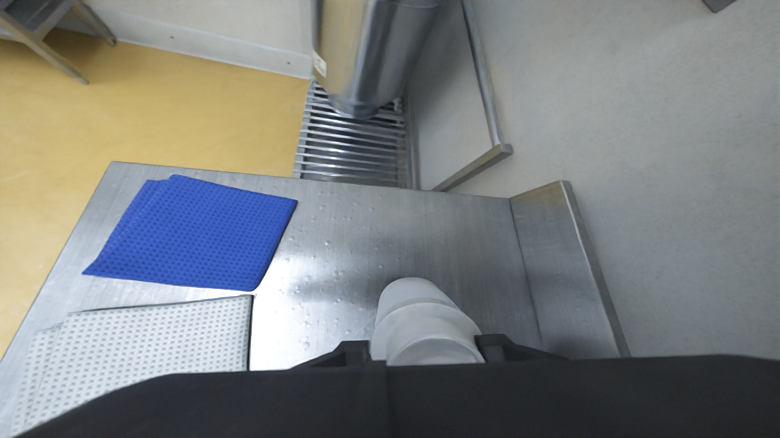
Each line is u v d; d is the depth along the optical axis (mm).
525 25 523
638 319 288
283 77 1482
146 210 252
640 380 56
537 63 479
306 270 284
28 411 182
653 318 275
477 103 670
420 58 1206
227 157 1188
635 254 297
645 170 297
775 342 201
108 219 248
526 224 381
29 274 831
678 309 257
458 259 348
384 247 323
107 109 1114
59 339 198
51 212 912
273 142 1291
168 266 239
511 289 354
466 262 350
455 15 868
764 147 217
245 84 1383
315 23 621
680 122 271
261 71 1452
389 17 541
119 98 1149
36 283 827
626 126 321
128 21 1175
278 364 242
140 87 1199
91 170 1002
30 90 1053
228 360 223
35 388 187
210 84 1318
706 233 244
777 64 215
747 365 58
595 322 273
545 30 469
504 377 61
